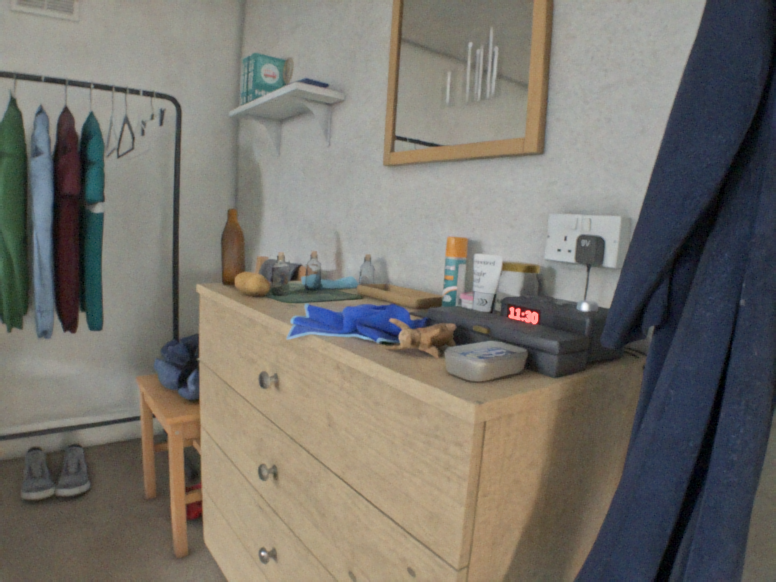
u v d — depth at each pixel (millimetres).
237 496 1138
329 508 787
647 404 576
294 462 880
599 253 806
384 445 658
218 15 2072
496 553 595
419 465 602
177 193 1836
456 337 772
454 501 555
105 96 1862
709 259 507
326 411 778
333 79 1546
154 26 1923
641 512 505
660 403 520
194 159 2121
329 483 782
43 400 1890
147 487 1665
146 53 1925
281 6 1831
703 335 494
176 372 1475
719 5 510
